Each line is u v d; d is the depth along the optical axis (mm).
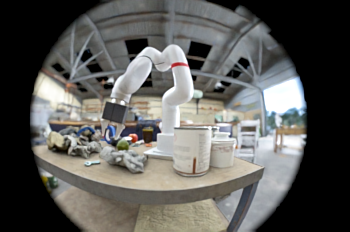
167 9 2343
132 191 146
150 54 359
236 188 162
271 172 959
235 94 8875
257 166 191
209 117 10261
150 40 4200
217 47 4333
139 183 171
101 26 2650
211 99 11329
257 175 169
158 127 1423
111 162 223
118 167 236
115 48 4353
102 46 3643
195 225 219
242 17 1829
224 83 7933
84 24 2070
